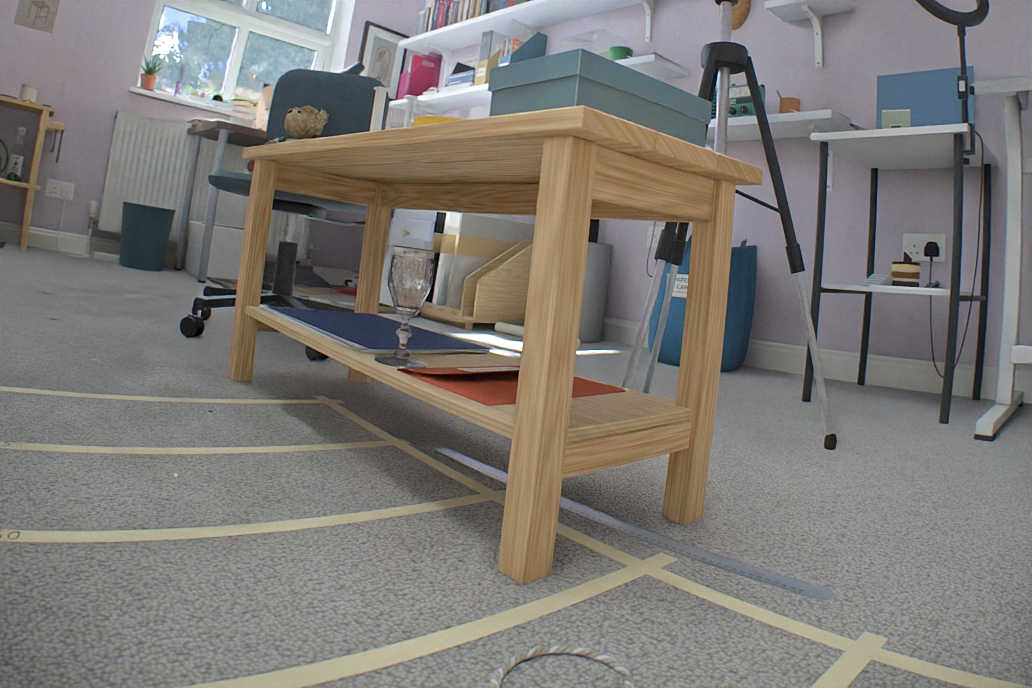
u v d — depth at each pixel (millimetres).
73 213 2948
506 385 816
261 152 1229
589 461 656
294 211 1766
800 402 1631
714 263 816
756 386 1861
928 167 1950
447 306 2726
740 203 2494
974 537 679
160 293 2201
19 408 747
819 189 1747
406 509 727
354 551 595
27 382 865
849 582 587
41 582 388
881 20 2196
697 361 801
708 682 417
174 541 528
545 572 591
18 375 884
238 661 374
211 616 422
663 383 1823
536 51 3447
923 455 1092
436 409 1254
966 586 547
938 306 1868
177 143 3276
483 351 1099
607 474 955
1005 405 1358
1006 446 1123
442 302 2814
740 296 2143
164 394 1005
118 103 3142
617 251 2893
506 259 2908
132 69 3200
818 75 2349
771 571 624
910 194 2013
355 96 2125
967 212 1860
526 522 585
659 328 1472
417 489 802
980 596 520
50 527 477
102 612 381
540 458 596
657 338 1474
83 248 2958
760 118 1314
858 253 2108
